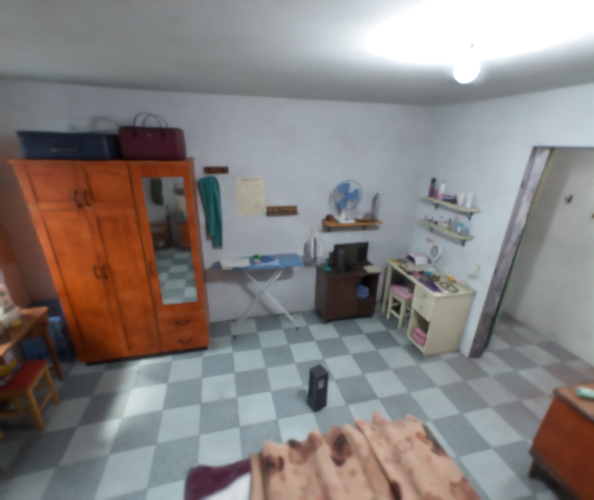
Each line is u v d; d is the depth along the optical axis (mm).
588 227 3030
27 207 2728
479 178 2825
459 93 2370
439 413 2493
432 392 2698
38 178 2205
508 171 2542
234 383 2743
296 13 909
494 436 2317
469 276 3029
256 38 1148
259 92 2575
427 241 3612
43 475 1997
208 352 3126
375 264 3923
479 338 3036
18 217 2740
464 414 2491
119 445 2178
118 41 1253
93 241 2458
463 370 2966
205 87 2372
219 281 3468
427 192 3545
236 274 3488
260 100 2866
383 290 4121
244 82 2104
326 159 3241
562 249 3263
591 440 1664
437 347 3133
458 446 2231
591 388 1830
